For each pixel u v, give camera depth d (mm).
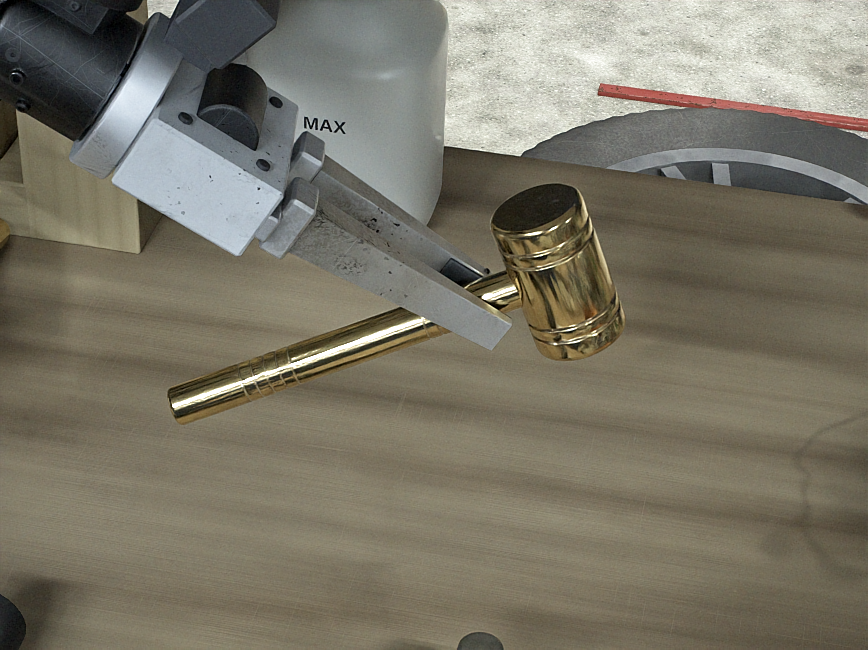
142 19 1145
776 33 3148
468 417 1097
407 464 1064
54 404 1093
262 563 1000
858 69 3066
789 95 2995
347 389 1113
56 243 1215
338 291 1186
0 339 1137
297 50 1147
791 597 994
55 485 1041
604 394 1117
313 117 1162
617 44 3101
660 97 2961
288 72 1149
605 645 964
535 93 2973
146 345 1138
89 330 1147
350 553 1008
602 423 1097
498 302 881
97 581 986
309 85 1150
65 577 987
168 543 1009
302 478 1052
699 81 3019
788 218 1266
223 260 1207
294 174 870
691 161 2487
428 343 1149
